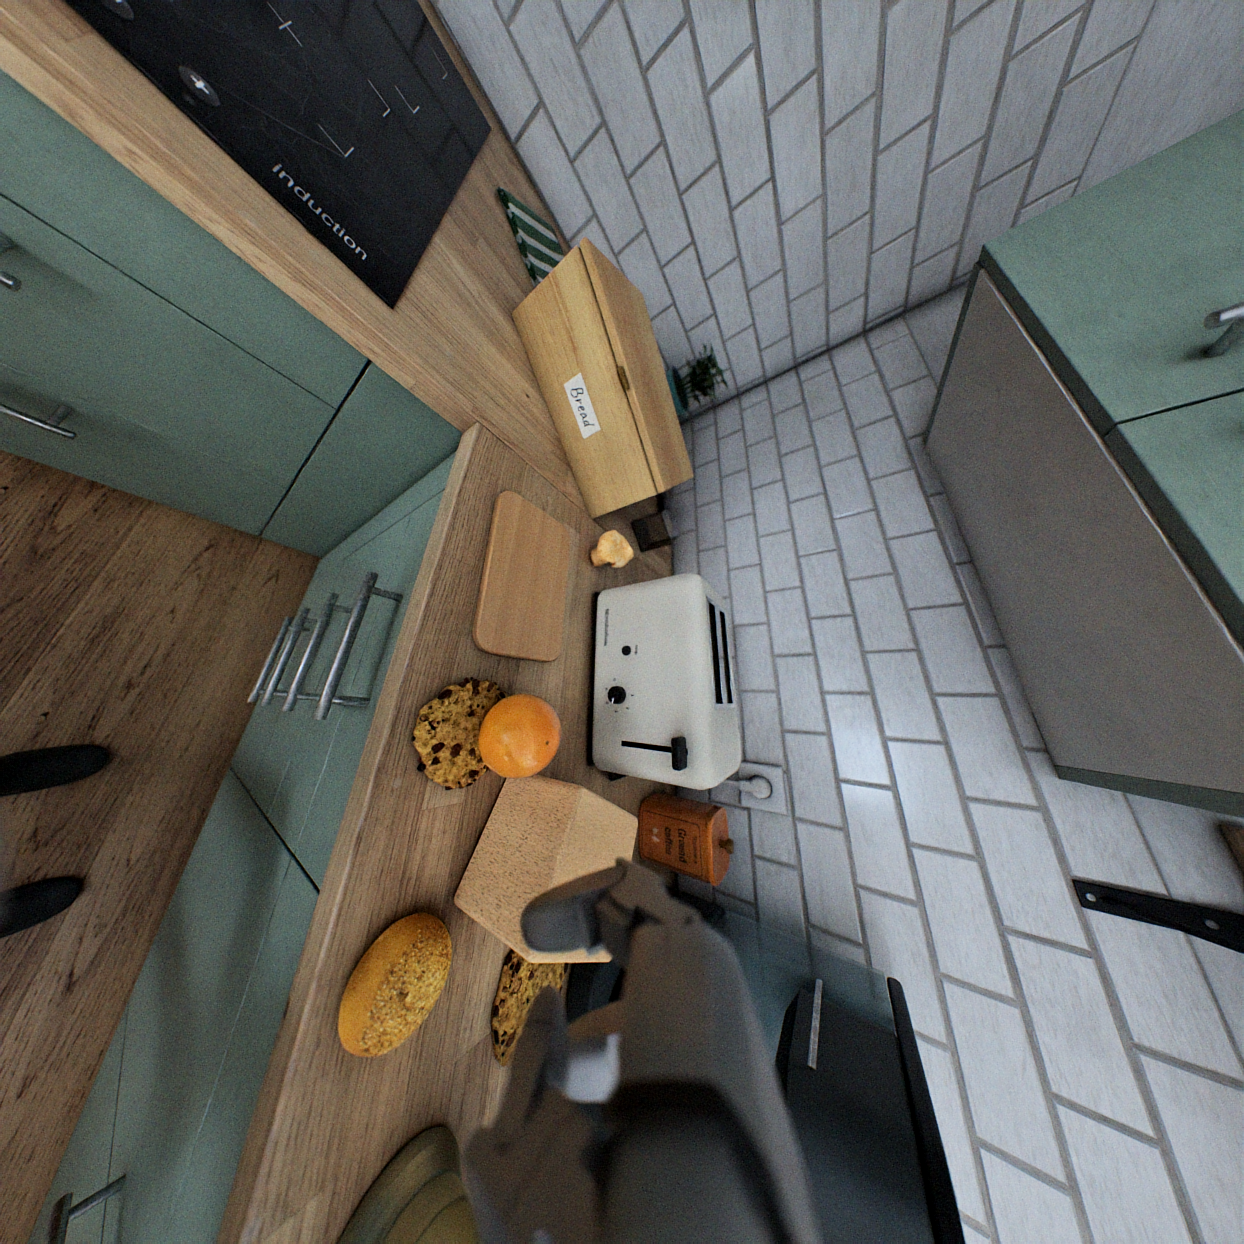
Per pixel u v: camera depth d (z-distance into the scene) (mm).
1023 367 339
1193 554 222
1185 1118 299
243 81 242
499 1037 289
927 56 443
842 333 771
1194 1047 307
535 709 290
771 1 416
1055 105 470
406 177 353
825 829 519
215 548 776
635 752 409
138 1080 386
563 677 448
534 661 407
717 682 438
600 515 558
